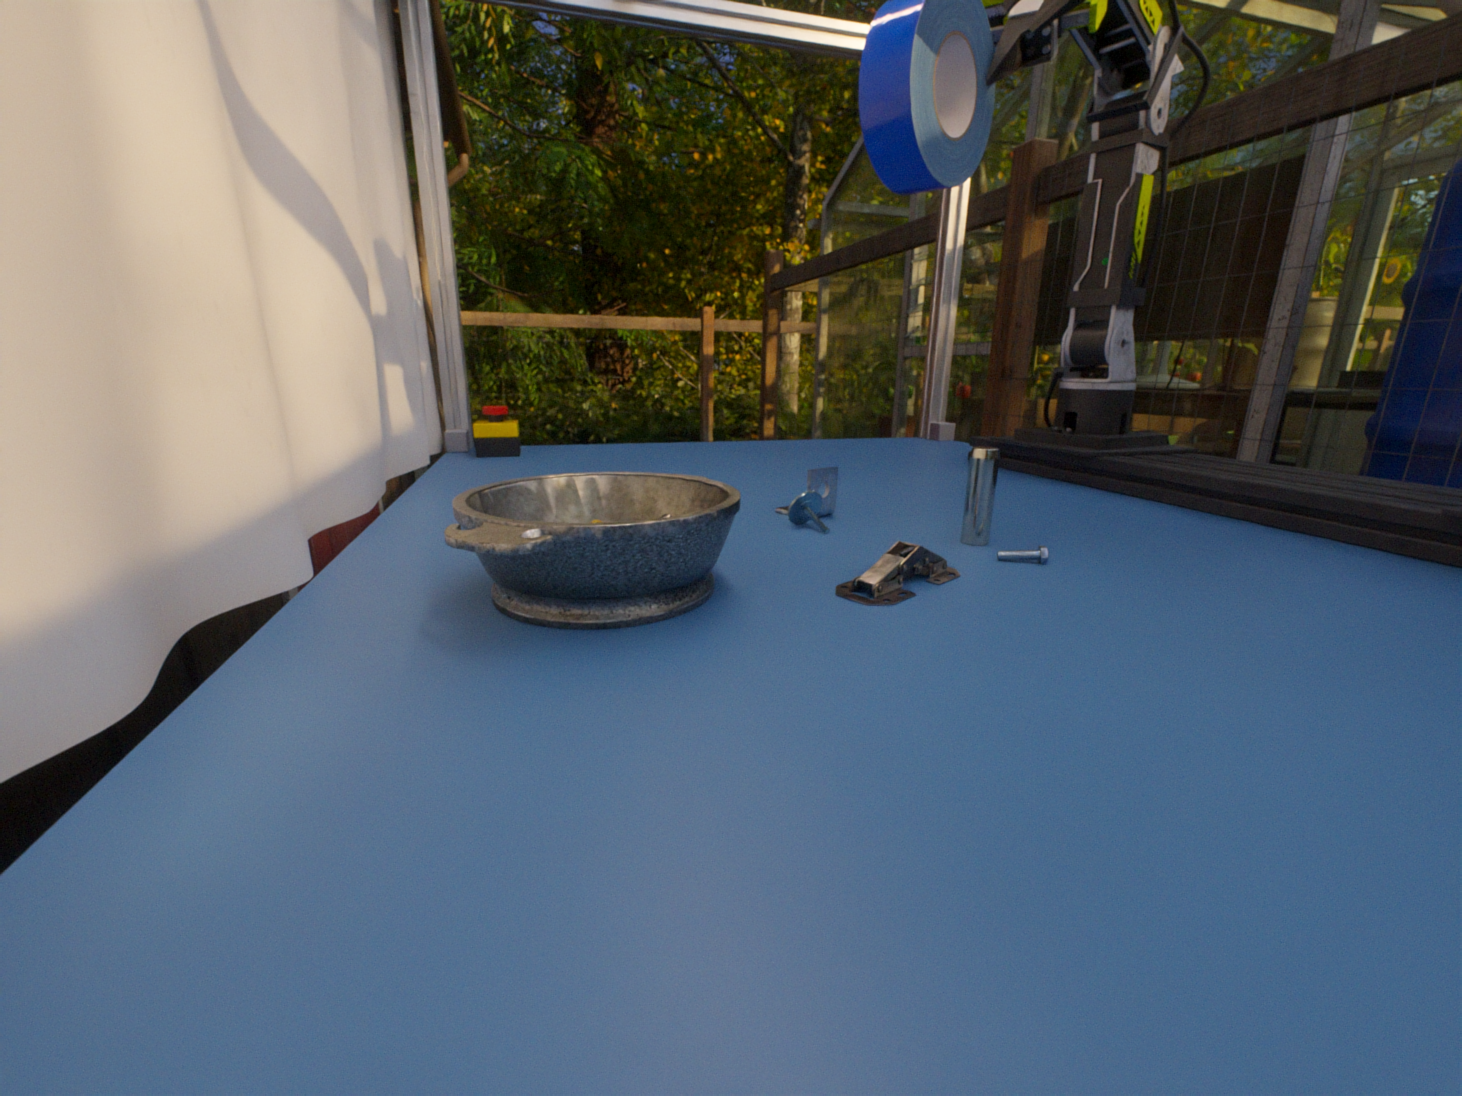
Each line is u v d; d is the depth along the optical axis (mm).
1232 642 354
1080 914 176
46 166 250
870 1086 133
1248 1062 138
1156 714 279
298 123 538
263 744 250
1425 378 1166
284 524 417
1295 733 265
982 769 239
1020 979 157
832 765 241
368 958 160
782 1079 134
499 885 183
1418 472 1174
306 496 550
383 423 815
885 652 337
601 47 4429
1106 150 797
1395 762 246
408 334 898
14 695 230
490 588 428
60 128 260
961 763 243
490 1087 132
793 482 840
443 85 3088
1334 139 1275
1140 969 160
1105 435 860
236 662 319
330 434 585
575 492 486
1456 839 205
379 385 801
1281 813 217
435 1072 135
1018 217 1761
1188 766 242
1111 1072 136
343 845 198
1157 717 276
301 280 545
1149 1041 142
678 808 216
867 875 188
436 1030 143
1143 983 156
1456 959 163
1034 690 299
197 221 355
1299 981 157
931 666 322
